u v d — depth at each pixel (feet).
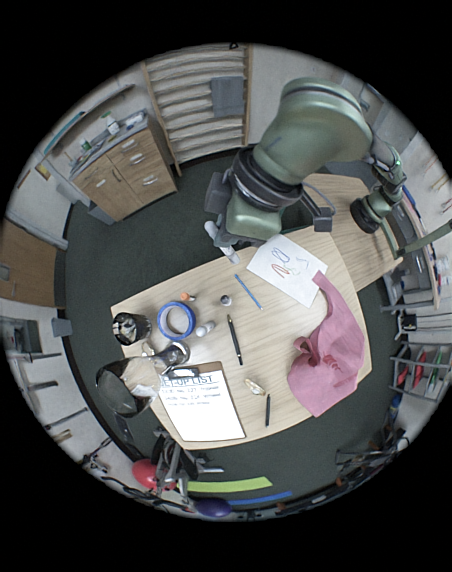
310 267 1.307
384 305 3.620
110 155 1.721
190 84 1.195
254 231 0.437
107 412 2.886
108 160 1.807
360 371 1.092
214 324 1.155
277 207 0.398
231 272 1.305
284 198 0.331
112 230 4.209
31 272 1.678
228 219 0.433
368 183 4.777
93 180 1.982
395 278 3.134
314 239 1.362
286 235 1.367
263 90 1.769
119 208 3.438
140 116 1.401
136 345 1.186
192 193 4.366
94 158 1.438
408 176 1.223
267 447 2.800
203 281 1.293
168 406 1.057
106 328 3.583
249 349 1.188
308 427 2.924
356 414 2.822
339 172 4.753
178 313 1.245
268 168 0.282
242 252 1.337
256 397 1.099
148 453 2.511
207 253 3.965
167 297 1.270
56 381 1.494
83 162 1.334
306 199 0.402
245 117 2.818
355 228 1.500
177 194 4.378
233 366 1.161
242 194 0.373
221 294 1.272
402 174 0.268
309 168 0.245
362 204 1.361
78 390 2.509
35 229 1.718
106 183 2.364
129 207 3.659
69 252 4.152
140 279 3.858
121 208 3.490
